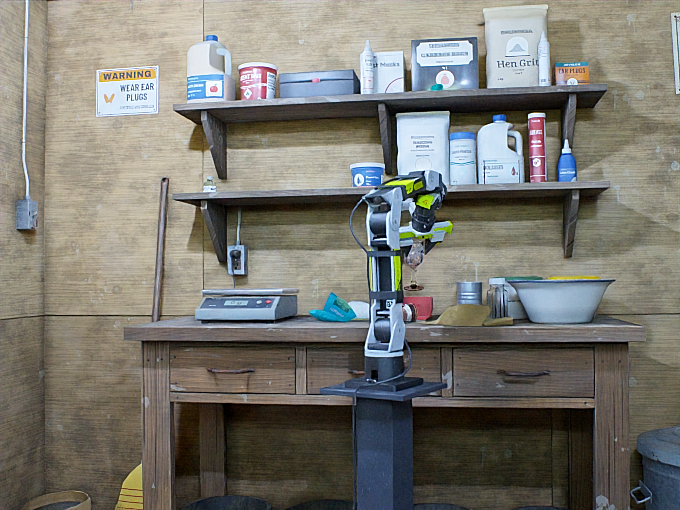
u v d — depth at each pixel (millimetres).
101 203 2709
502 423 2454
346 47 2581
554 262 2445
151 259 2670
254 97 2440
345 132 2571
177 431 2633
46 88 2761
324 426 2549
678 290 2378
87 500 2554
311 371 2024
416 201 1958
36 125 2699
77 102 2738
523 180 2319
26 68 2612
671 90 2401
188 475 2622
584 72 2302
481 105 2399
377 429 1707
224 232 2599
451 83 2350
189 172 2658
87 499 2559
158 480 2085
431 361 1973
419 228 2012
